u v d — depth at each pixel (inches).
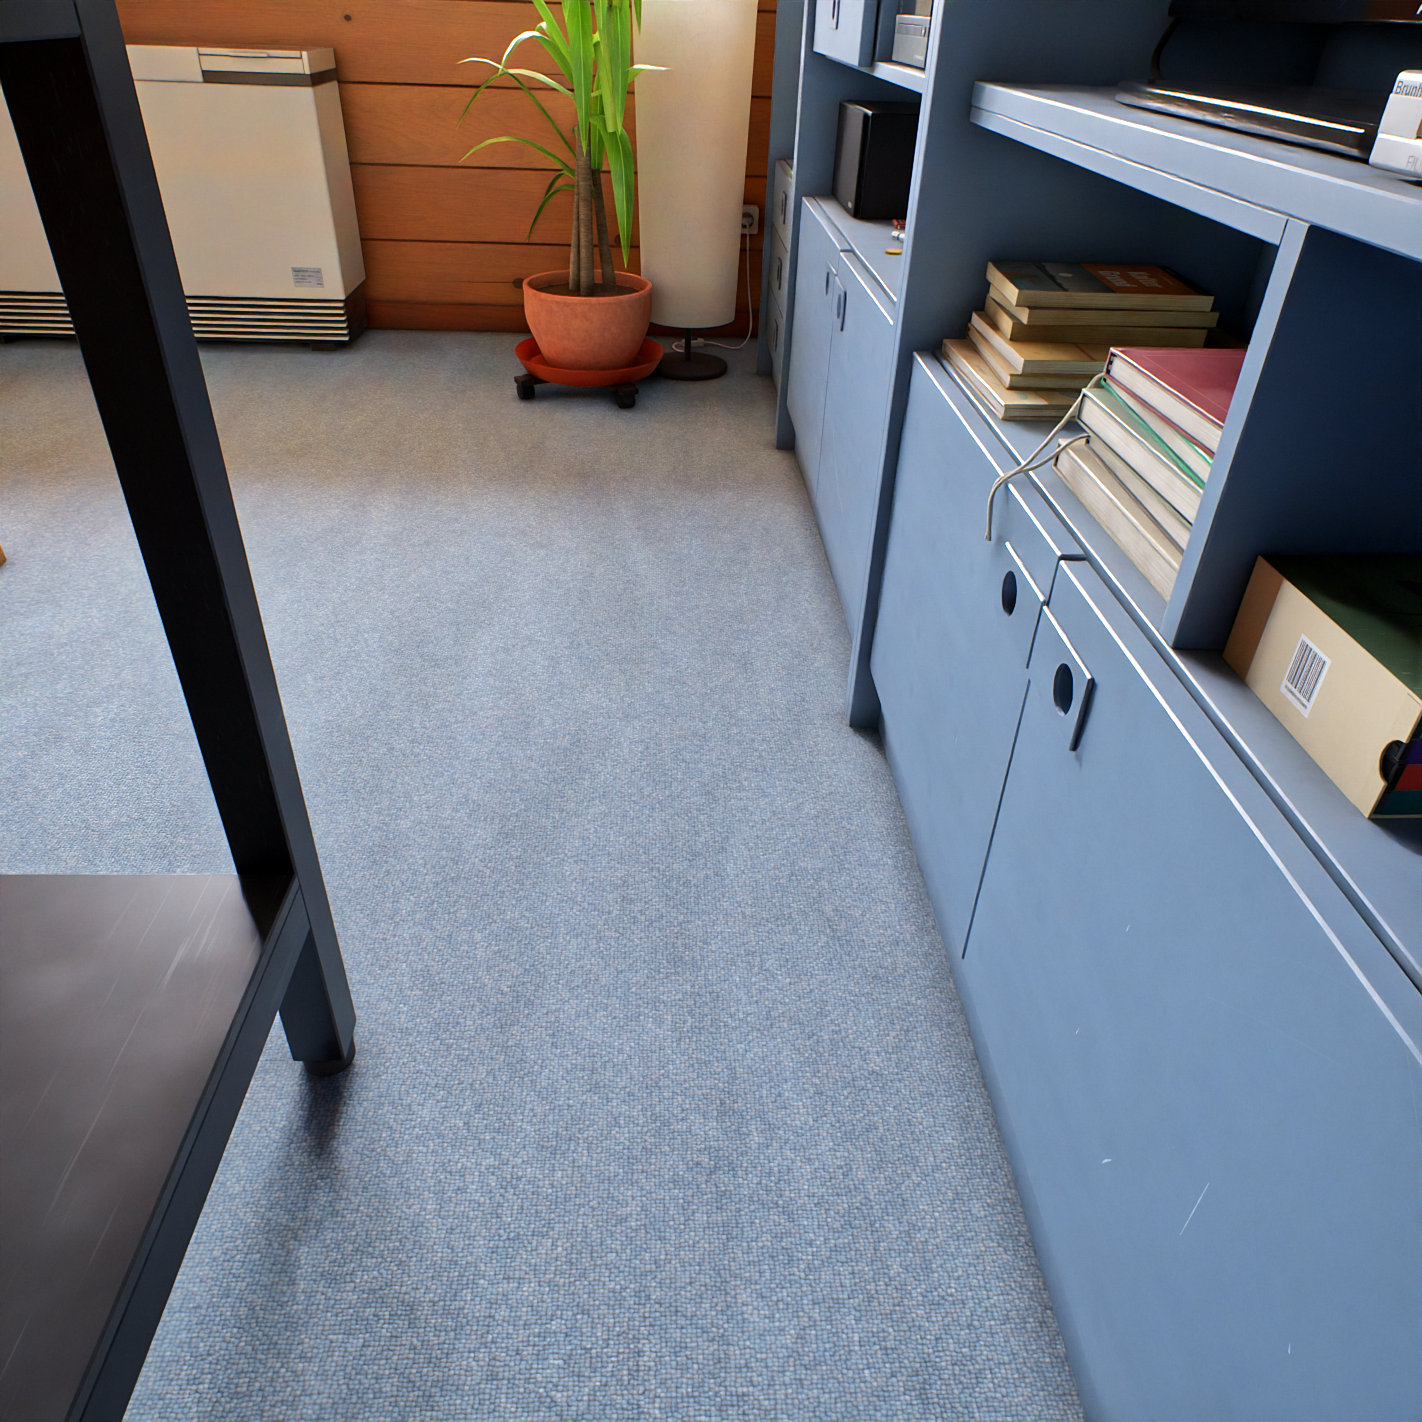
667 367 100.81
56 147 19.55
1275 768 19.44
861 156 65.09
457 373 99.28
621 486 77.89
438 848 44.52
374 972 38.82
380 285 108.88
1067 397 35.89
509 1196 31.80
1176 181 22.78
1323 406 19.97
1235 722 20.66
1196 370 26.56
